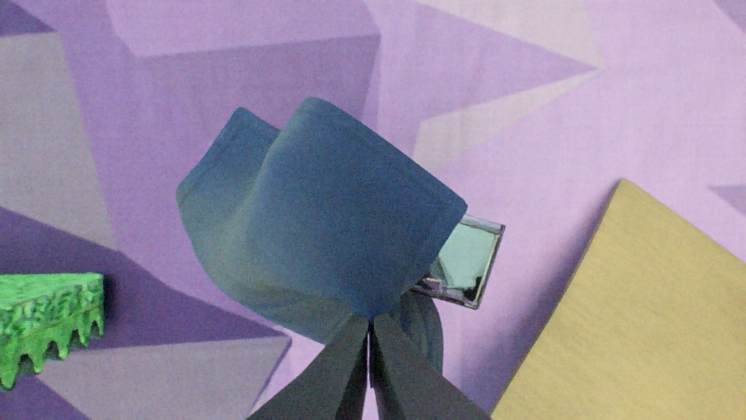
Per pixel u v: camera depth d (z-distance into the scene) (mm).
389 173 152
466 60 239
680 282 221
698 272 227
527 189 244
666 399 199
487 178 242
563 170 245
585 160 246
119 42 225
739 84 252
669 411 198
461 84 239
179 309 231
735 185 253
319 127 152
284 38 231
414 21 236
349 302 117
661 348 202
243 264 155
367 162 151
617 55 245
